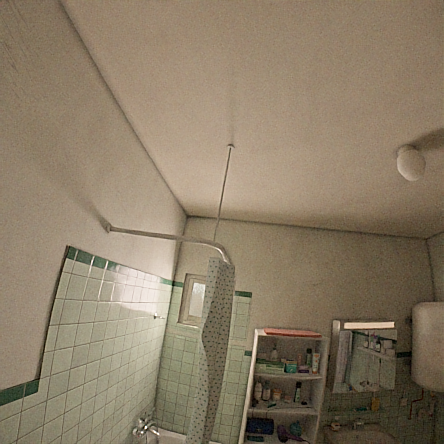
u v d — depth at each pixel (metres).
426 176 0.926
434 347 1.056
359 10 0.366
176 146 1.108
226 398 1.399
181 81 0.708
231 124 0.909
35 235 0.507
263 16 0.447
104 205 0.857
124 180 0.991
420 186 1.024
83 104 0.622
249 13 0.444
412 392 1.194
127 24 0.482
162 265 1.588
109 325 0.901
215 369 0.873
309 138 0.908
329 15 0.404
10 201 0.413
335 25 0.426
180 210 1.901
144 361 1.270
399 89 0.548
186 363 1.546
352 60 0.513
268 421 1.204
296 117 0.806
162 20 0.477
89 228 0.769
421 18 0.324
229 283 1.055
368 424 1.141
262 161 1.141
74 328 0.661
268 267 1.847
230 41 0.538
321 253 1.851
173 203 1.712
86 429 0.618
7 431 0.309
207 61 0.618
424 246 1.744
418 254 1.721
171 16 0.465
